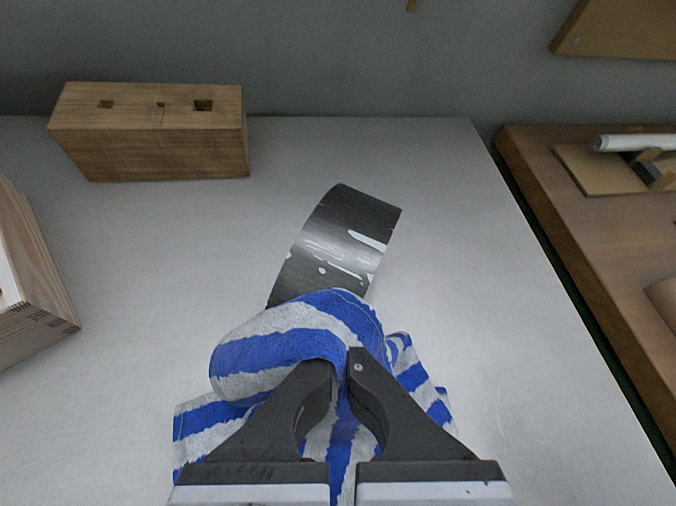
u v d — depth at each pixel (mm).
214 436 234
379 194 396
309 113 477
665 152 551
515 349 314
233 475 86
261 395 174
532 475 259
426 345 304
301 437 129
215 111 330
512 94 510
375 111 494
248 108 453
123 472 226
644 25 423
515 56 452
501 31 418
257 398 178
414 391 266
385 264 345
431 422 114
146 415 246
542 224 481
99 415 242
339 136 443
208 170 364
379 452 225
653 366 349
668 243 447
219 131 321
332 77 434
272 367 149
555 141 538
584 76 503
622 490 262
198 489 83
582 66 486
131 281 298
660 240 448
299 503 81
